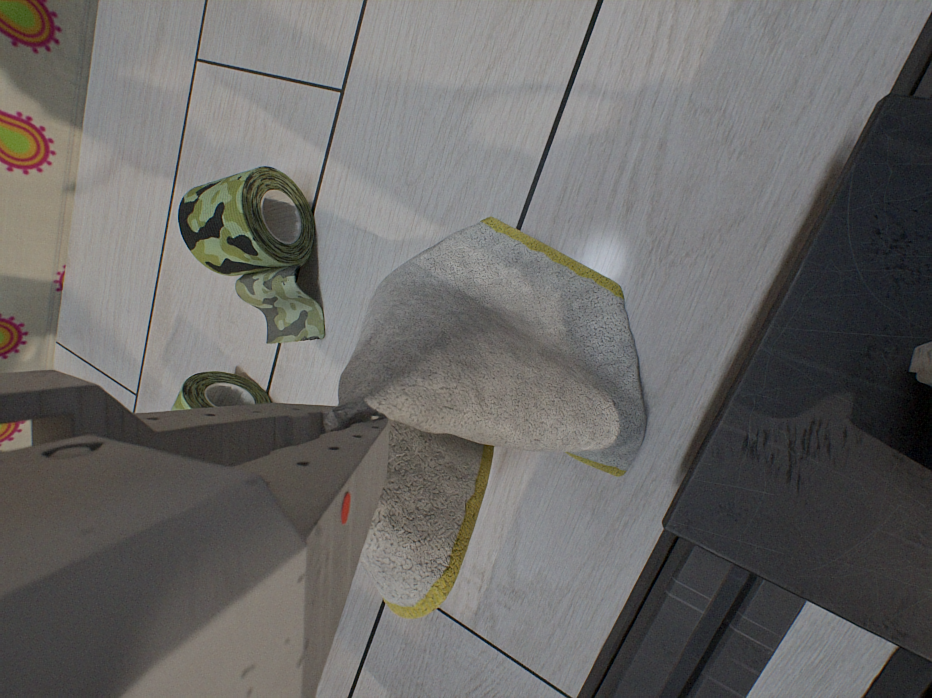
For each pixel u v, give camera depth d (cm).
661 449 19.4
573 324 20.1
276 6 25.9
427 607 10.2
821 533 13.6
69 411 5.8
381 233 24.3
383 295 18.8
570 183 20.0
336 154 25.0
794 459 13.7
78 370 37.3
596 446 17.0
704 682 15.8
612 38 18.9
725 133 17.5
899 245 12.3
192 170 29.8
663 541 18.8
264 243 22.2
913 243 12.2
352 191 24.8
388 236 24.1
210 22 28.1
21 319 35.5
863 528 13.1
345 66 24.3
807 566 13.8
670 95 18.2
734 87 17.3
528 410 14.2
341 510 5.6
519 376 14.6
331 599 5.3
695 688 16.0
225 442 8.1
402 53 22.9
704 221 18.1
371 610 26.7
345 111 24.6
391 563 9.9
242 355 29.4
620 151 19.1
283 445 9.4
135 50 31.1
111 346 35.2
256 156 27.4
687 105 18.0
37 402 5.4
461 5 21.4
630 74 18.7
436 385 11.6
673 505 15.3
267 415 9.1
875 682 17.0
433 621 25.0
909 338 12.4
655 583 17.5
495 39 20.9
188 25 28.9
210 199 21.9
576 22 19.4
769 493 14.0
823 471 13.4
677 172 18.3
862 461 13.0
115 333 34.8
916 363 12.2
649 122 18.6
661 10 18.1
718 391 18.4
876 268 12.5
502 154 21.2
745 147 17.3
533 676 22.8
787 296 13.4
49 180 33.7
